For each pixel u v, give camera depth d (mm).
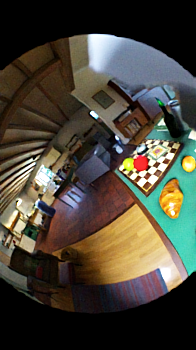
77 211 2196
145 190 313
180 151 252
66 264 749
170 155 288
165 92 1438
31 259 827
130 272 424
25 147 2421
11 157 1783
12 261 468
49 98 1426
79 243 1288
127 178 452
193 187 147
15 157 1995
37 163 5035
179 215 151
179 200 156
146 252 514
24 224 3812
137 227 820
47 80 853
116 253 738
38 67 356
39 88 860
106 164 1670
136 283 255
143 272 339
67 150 5027
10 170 2197
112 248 831
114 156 2668
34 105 1284
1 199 2205
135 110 1789
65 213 2719
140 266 422
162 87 1329
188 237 81
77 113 4247
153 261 377
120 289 263
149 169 359
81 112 4251
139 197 331
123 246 758
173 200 169
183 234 102
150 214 242
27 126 1678
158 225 192
